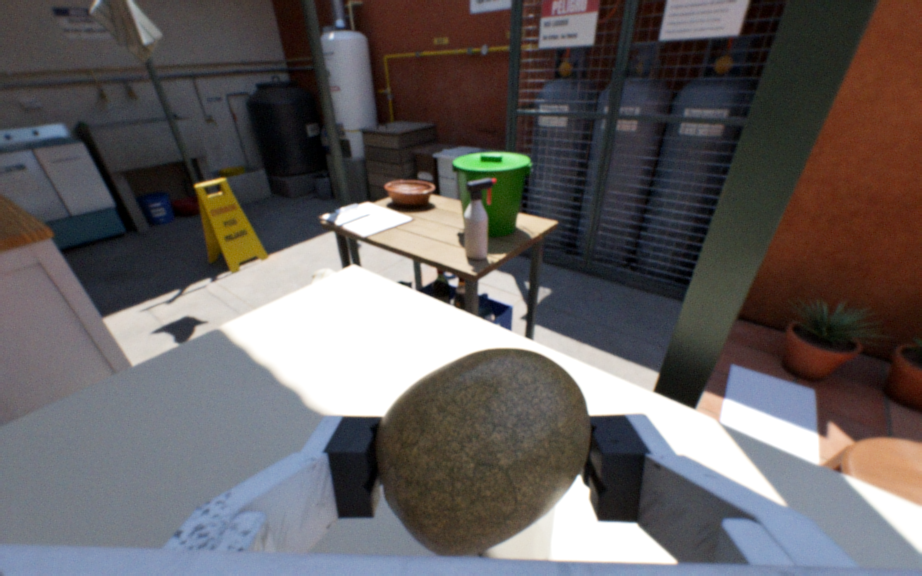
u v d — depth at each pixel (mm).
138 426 500
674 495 72
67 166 3079
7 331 1038
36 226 1040
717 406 1556
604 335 1977
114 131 3174
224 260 2986
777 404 1548
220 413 513
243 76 4232
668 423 465
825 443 1390
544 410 71
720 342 499
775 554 53
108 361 1239
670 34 1715
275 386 551
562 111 2170
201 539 61
